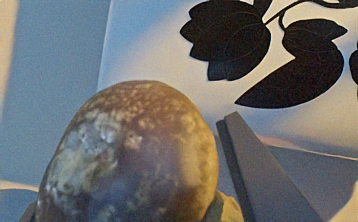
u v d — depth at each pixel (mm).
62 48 196
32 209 91
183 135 67
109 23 157
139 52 152
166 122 68
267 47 145
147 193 63
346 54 145
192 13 144
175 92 74
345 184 207
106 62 159
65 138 80
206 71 148
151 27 149
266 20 143
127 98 74
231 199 91
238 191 65
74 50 197
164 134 67
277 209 55
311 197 208
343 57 145
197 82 150
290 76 147
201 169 65
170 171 64
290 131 157
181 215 62
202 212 64
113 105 74
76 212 68
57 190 73
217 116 156
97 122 74
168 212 62
